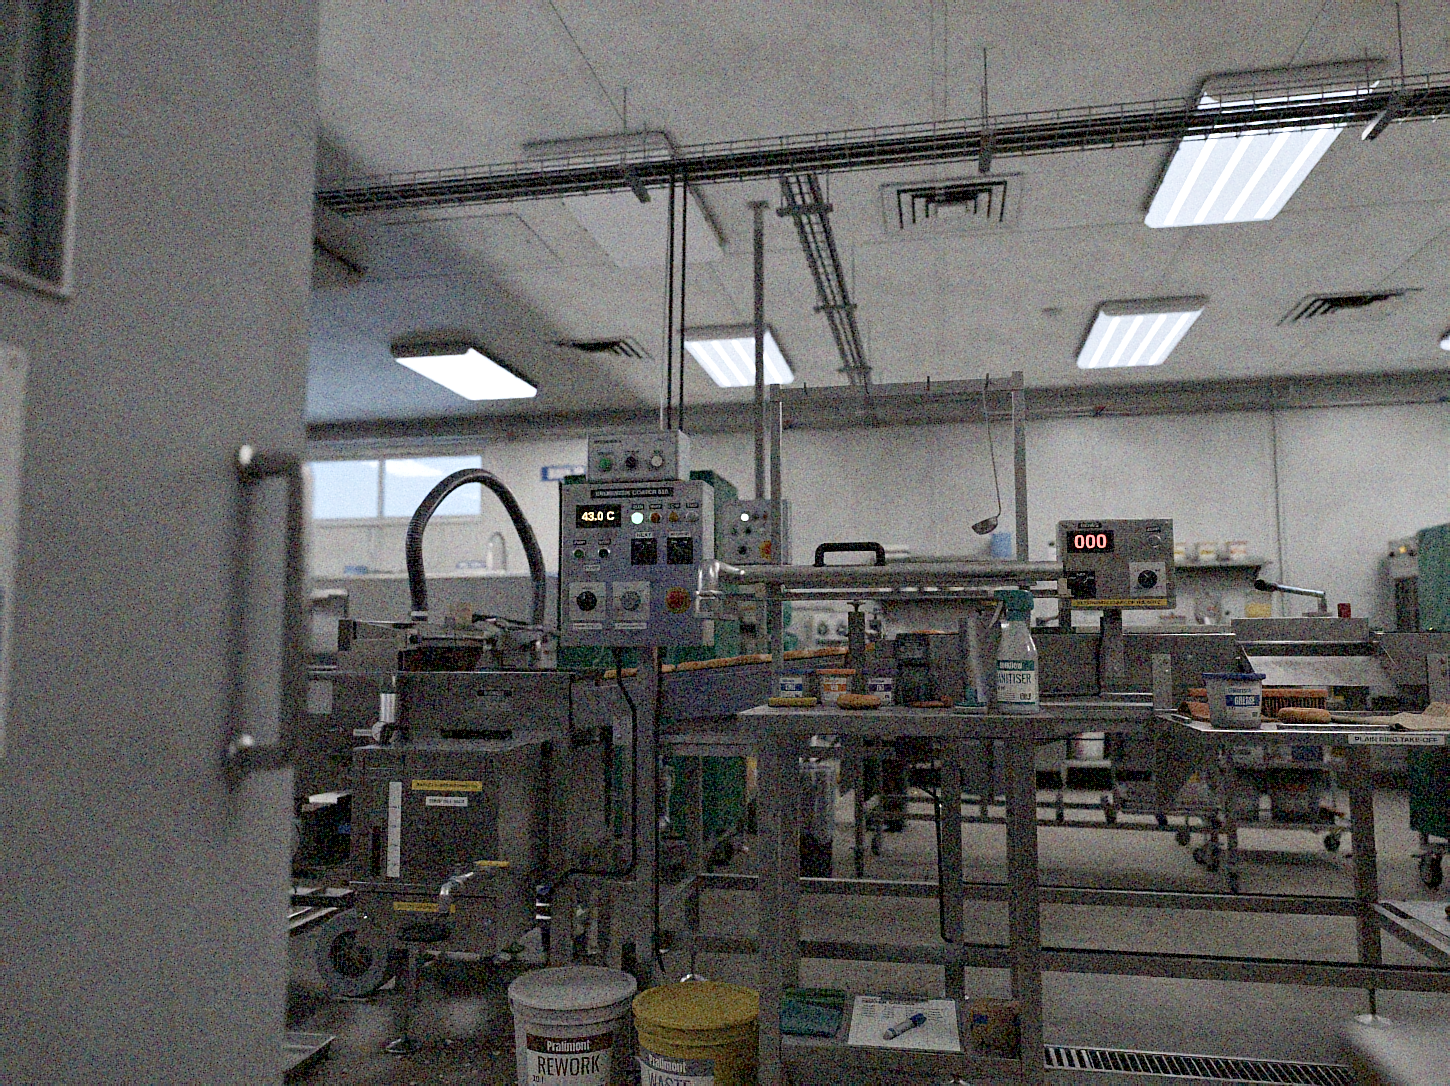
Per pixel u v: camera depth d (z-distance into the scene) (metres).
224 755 0.865
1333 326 6.789
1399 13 3.372
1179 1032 2.845
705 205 4.915
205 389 0.856
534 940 3.752
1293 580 8.043
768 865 2.123
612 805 3.384
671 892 3.060
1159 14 3.437
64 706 0.722
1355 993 3.161
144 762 0.787
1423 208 4.966
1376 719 1.947
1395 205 4.926
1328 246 5.437
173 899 0.810
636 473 2.518
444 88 3.882
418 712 2.795
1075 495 8.412
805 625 8.739
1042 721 2.012
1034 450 8.506
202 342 0.855
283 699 0.863
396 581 6.500
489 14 3.429
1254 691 1.964
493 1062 2.650
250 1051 0.885
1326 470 8.068
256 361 0.915
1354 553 7.977
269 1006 0.908
